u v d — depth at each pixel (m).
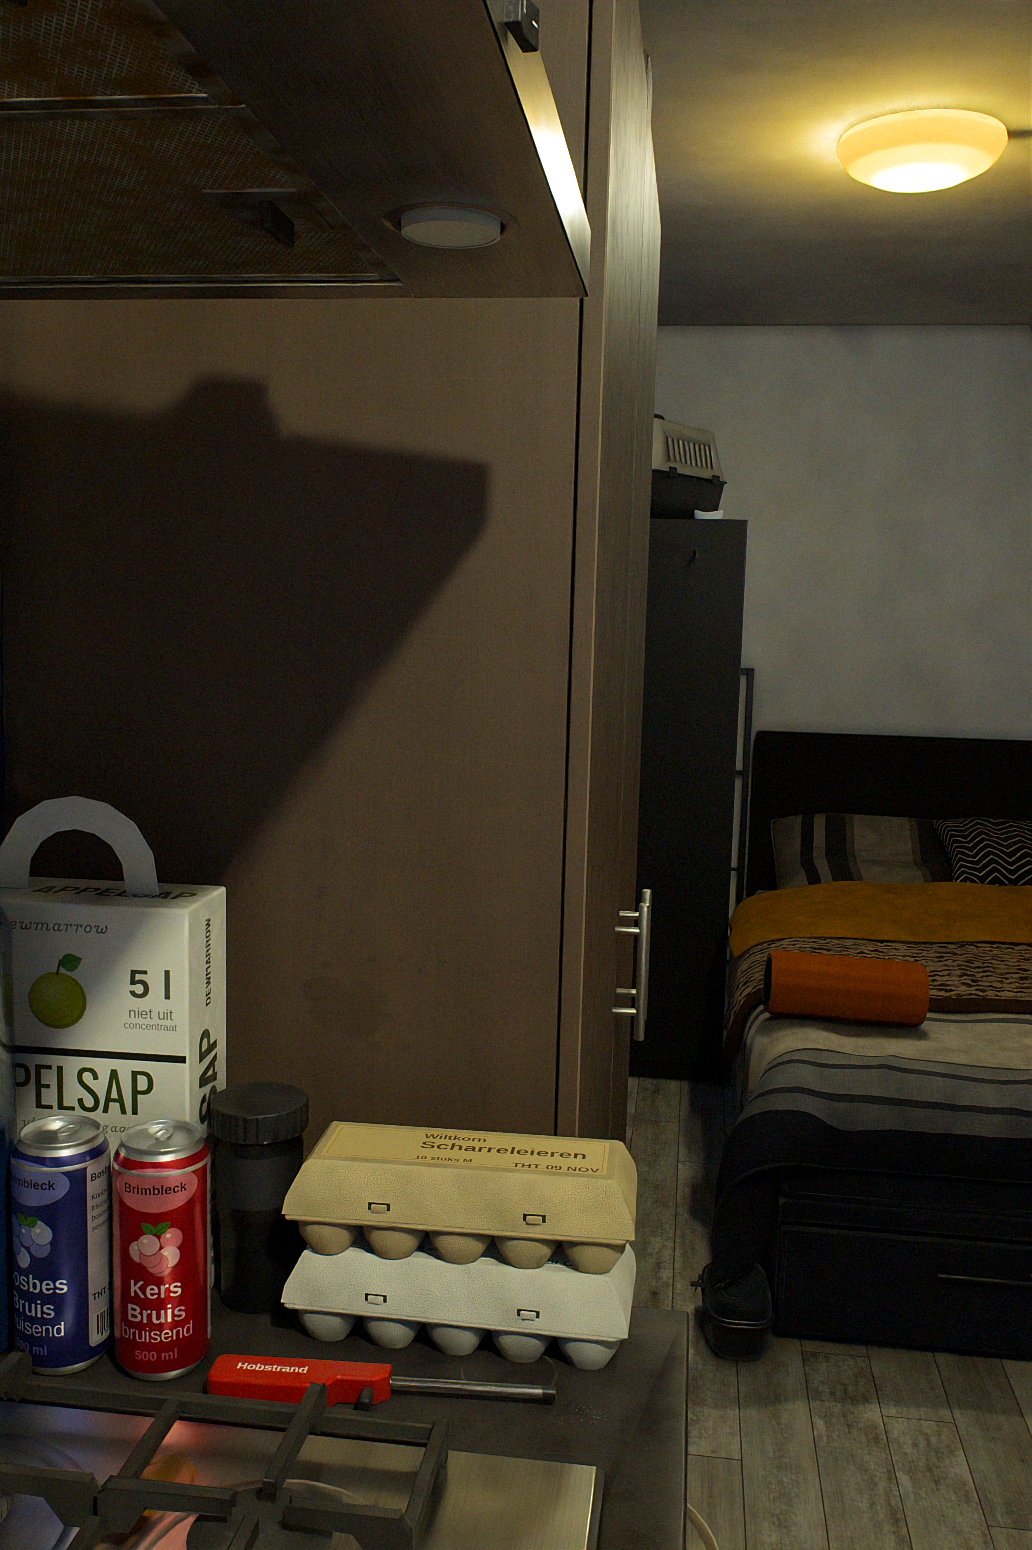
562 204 0.657
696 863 4.080
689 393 4.521
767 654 4.592
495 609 1.042
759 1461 2.322
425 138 0.549
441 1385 0.904
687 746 4.040
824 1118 2.554
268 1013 1.109
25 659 1.100
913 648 4.523
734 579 3.961
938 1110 2.542
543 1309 0.938
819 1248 2.635
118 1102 0.982
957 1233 2.620
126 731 1.095
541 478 1.025
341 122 0.533
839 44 2.265
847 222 3.278
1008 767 4.428
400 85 0.494
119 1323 0.919
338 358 1.034
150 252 0.753
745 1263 2.604
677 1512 0.802
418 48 0.461
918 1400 2.516
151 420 1.061
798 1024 2.847
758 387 4.488
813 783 4.525
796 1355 2.659
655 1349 0.979
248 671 1.075
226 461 1.056
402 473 1.039
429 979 1.086
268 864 1.093
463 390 1.024
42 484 1.079
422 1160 0.961
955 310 4.171
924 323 4.364
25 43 0.474
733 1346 2.612
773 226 3.327
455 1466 0.827
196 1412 0.847
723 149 2.789
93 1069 0.981
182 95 0.517
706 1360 2.633
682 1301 2.857
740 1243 2.586
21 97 0.525
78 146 0.580
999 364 4.376
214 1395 0.852
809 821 4.473
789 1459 2.330
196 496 1.063
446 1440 0.826
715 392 4.509
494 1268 0.952
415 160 0.576
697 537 3.960
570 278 0.773
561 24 0.982
